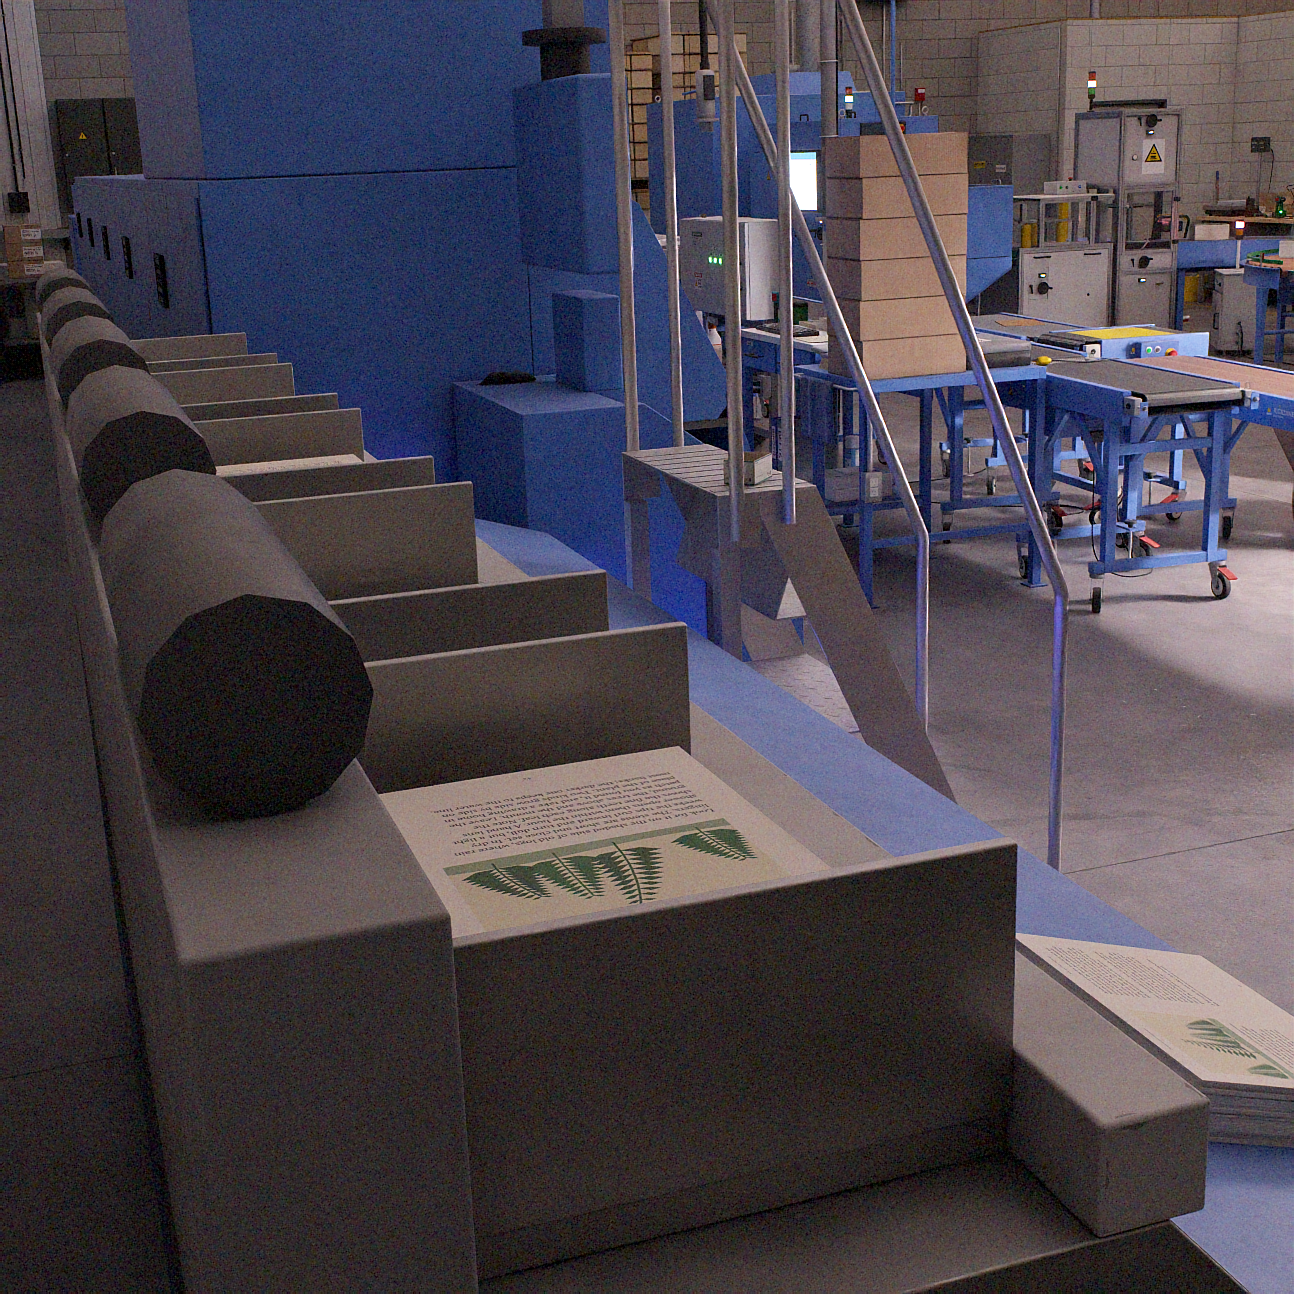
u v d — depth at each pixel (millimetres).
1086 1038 862
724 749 1295
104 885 4532
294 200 4365
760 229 8803
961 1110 852
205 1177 646
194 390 2873
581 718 1214
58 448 2621
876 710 3285
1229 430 7701
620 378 4318
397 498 1765
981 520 8438
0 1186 3202
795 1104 817
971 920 825
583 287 4671
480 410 4341
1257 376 7155
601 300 4252
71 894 4484
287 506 1730
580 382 4327
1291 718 5453
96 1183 3200
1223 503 7788
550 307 4654
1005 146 18258
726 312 2968
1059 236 14144
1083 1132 801
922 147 6568
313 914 654
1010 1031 850
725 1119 806
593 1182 790
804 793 1201
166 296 5441
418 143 4433
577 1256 804
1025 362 6974
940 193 6640
